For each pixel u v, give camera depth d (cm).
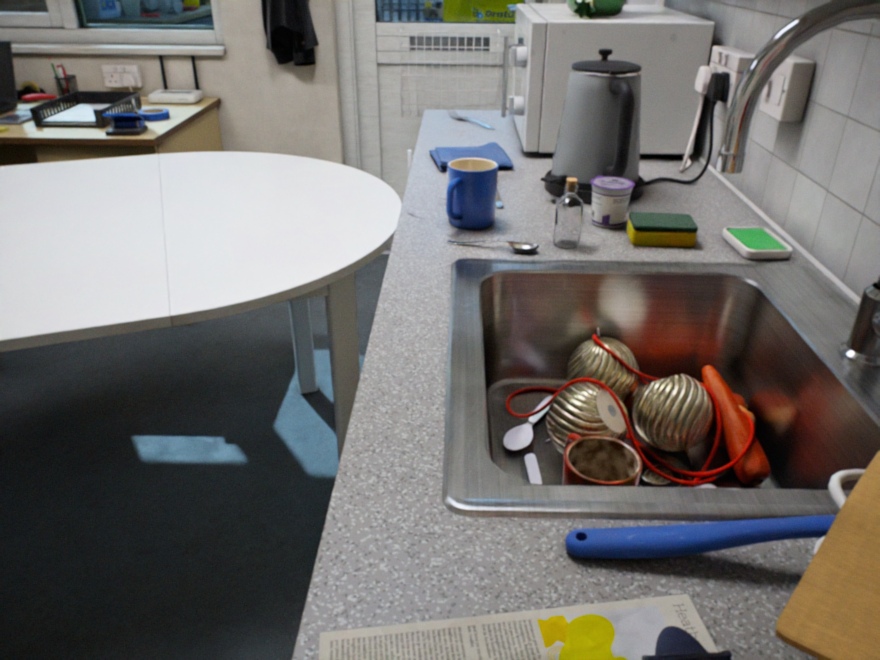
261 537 177.5
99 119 247.8
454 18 562.0
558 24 137.5
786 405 84.5
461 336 80.8
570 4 144.4
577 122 120.9
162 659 147.0
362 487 58.6
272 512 185.4
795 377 82.9
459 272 96.4
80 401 229.3
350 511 56.1
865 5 60.3
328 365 250.5
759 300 93.7
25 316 117.1
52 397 231.2
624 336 101.7
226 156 206.5
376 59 303.0
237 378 242.4
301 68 295.8
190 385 238.3
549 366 103.9
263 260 138.8
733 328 98.9
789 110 105.2
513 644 45.5
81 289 126.4
